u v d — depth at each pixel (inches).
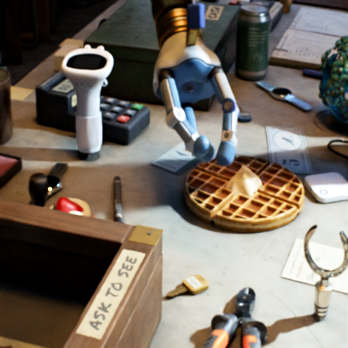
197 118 50.97
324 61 49.51
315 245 38.14
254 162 44.37
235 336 32.22
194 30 34.76
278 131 49.43
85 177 43.73
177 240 38.41
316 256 37.31
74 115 48.10
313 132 49.59
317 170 45.12
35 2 153.41
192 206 40.48
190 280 35.06
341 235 31.32
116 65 52.36
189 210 40.91
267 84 55.72
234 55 60.09
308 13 70.56
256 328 31.40
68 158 45.67
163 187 42.96
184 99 37.27
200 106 51.81
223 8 59.63
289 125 50.40
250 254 37.49
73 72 42.59
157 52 51.14
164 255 37.26
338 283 35.43
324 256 37.32
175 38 36.51
